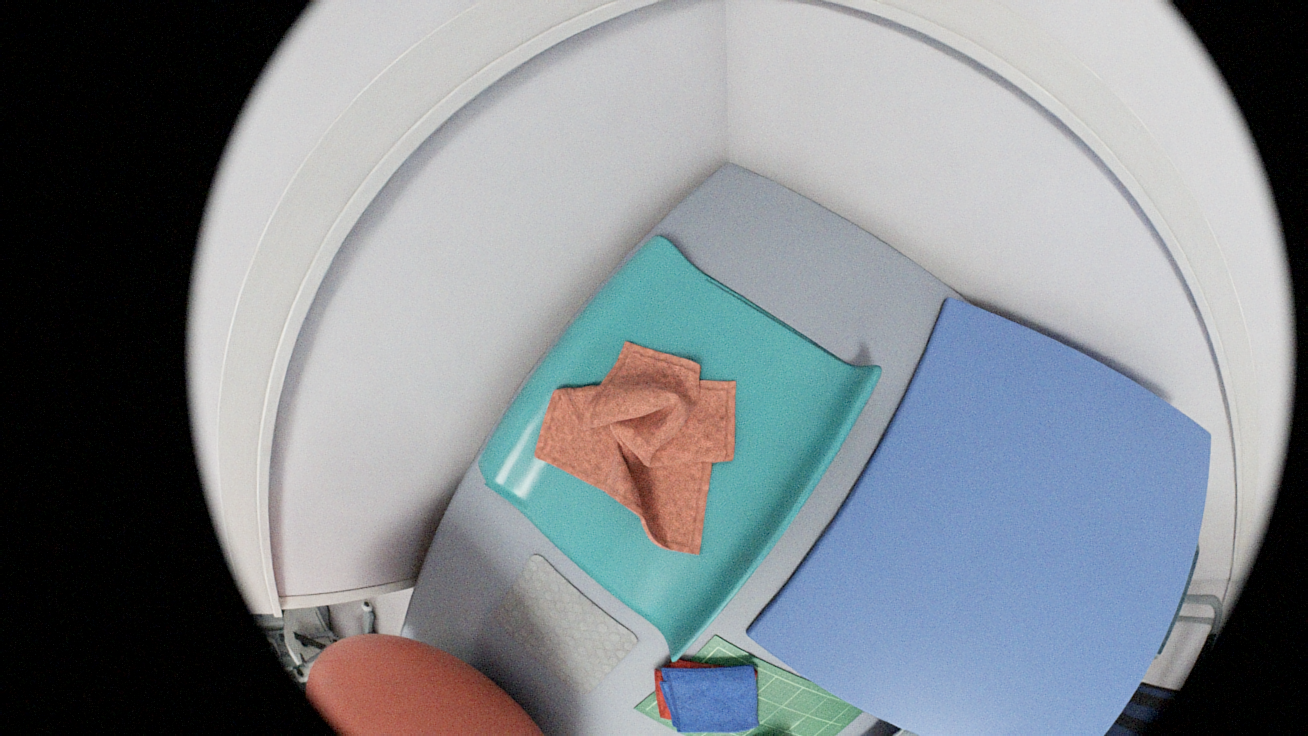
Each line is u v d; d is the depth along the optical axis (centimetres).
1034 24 11.1
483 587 31.8
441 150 17.8
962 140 31.9
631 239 55.6
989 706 13.5
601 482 38.0
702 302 46.6
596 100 30.0
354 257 14.2
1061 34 9.4
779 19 30.4
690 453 38.0
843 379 41.9
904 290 48.0
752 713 25.1
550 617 31.3
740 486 38.6
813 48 32.8
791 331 45.3
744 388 42.7
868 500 36.2
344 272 13.6
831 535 35.6
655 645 31.3
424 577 30.2
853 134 43.2
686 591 33.7
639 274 43.8
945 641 22.4
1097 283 29.3
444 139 17.3
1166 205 11.1
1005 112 23.9
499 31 13.2
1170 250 13.3
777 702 27.8
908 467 36.4
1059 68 12.9
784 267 48.9
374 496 23.3
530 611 31.3
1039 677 12.4
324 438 14.2
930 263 55.5
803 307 46.8
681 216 52.1
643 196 50.9
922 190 43.9
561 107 26.8
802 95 41.7
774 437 40.6
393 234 17.7
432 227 21.8
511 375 46.0
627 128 37.6
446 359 31.8
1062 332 41.5
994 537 27.0
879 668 23.5
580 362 40.6
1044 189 27.7
